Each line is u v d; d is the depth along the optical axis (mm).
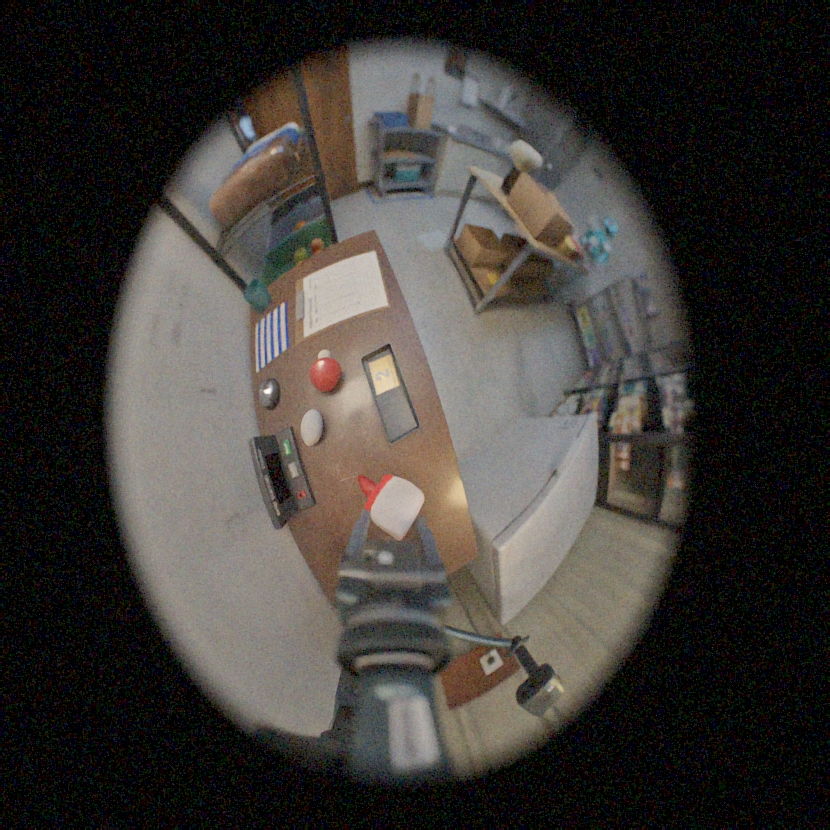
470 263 1083
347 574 89
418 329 1241
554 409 1249
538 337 1387
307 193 529
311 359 434
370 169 1028
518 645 131
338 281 444
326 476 426
